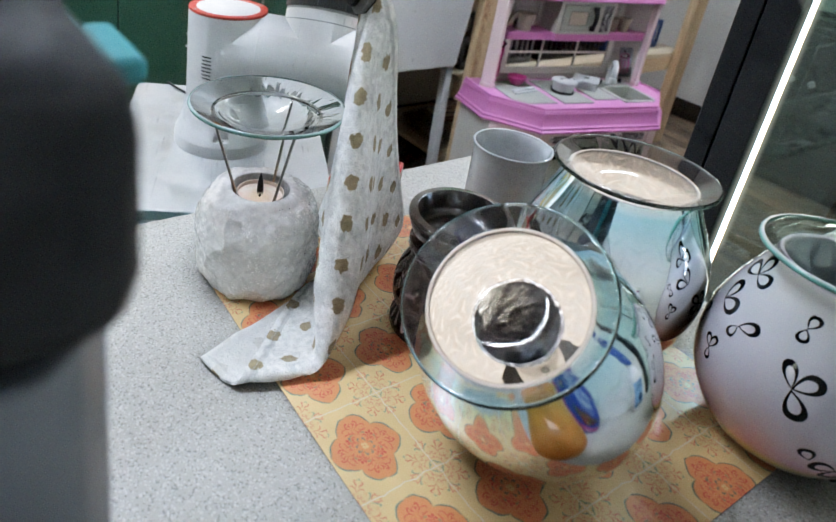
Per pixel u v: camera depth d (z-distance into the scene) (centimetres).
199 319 50.1
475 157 61.4
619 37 221.5
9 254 8.4
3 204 8.1
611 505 39.2
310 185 95.4
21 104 8.1
